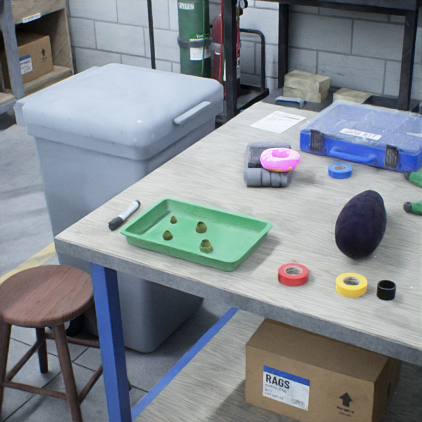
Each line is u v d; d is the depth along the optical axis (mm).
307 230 1810
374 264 1673
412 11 3376
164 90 2429
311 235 1789
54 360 2689
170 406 2167
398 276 1629
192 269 1675
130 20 5010
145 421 2118
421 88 4206
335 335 1506
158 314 2627
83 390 2301
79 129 2308
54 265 2375
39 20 5289
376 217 1663
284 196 1964
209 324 2847
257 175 1996
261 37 4419
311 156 2174
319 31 4371
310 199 1946
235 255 1713
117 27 5088
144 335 2631
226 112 4099
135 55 5110
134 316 2607
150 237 1793
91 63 5331
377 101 4047
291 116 2441
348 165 2070
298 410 2088
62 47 5285
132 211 1901
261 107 2521
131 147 2237
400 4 3361
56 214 2570
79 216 2515
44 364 2601
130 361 2673
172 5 4798
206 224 1840
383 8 3443
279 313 1556
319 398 2033
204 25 4361
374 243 1638
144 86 2468
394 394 2185
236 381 2252
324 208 1902
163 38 4936
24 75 5032
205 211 1852
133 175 2304
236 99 4076
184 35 4430
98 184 2399
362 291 1568
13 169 4084
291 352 2045
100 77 2559
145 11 4920
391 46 4194
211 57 4811
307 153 2193
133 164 2283
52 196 2538
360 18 4219
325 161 2142
